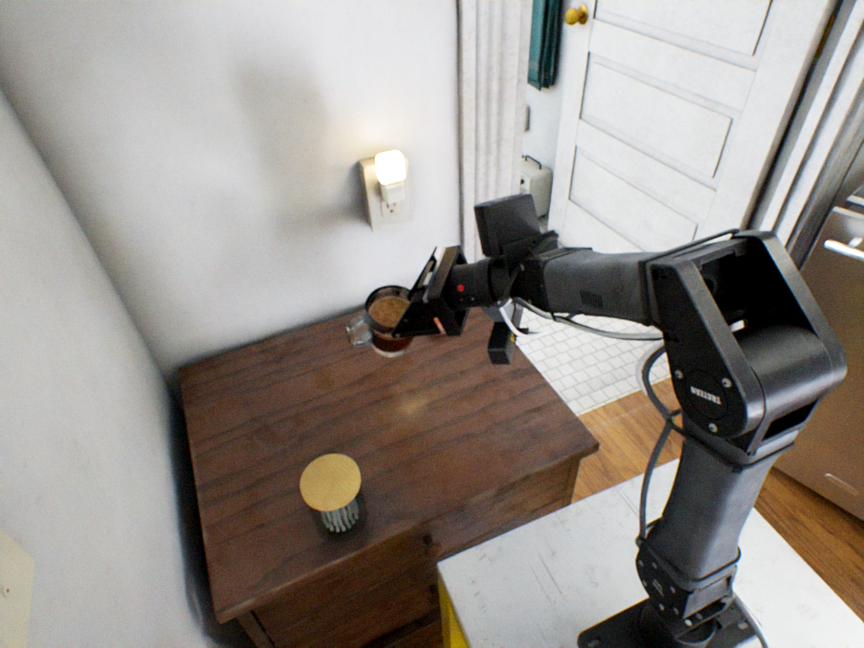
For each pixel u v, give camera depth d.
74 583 0.427
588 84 2.107
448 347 0.989
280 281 0.986
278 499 0.779
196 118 0.772
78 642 0.405
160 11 0.685
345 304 1.079
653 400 0.429
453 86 0.902
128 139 0.753
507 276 0.651
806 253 1.691
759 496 1.622
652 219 2.029
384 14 0.794
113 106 0.724
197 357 1.009
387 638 0.959
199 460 0.834
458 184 1.021
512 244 0.613
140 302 0.900
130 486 0.625
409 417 0.876
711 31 1.588
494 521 0.874
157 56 0.711
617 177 2.123
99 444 0.574
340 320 1.056
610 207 2.214
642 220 2.077
